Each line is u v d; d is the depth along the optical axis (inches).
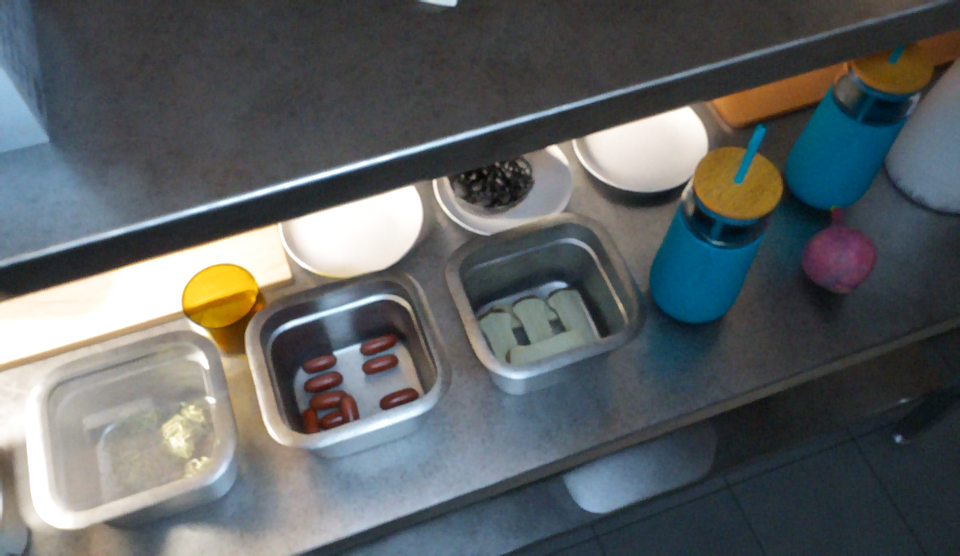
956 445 68.83
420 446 32.58
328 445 28.52
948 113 35.48
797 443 60.78
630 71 17.52
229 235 16.55
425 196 38.90
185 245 16.34
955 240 37.64
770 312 35.70
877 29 18.57
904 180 38.63
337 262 36.60
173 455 31.61
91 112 16.91
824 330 35.25
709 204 28.86
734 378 34.10
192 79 17.39
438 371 29.93
